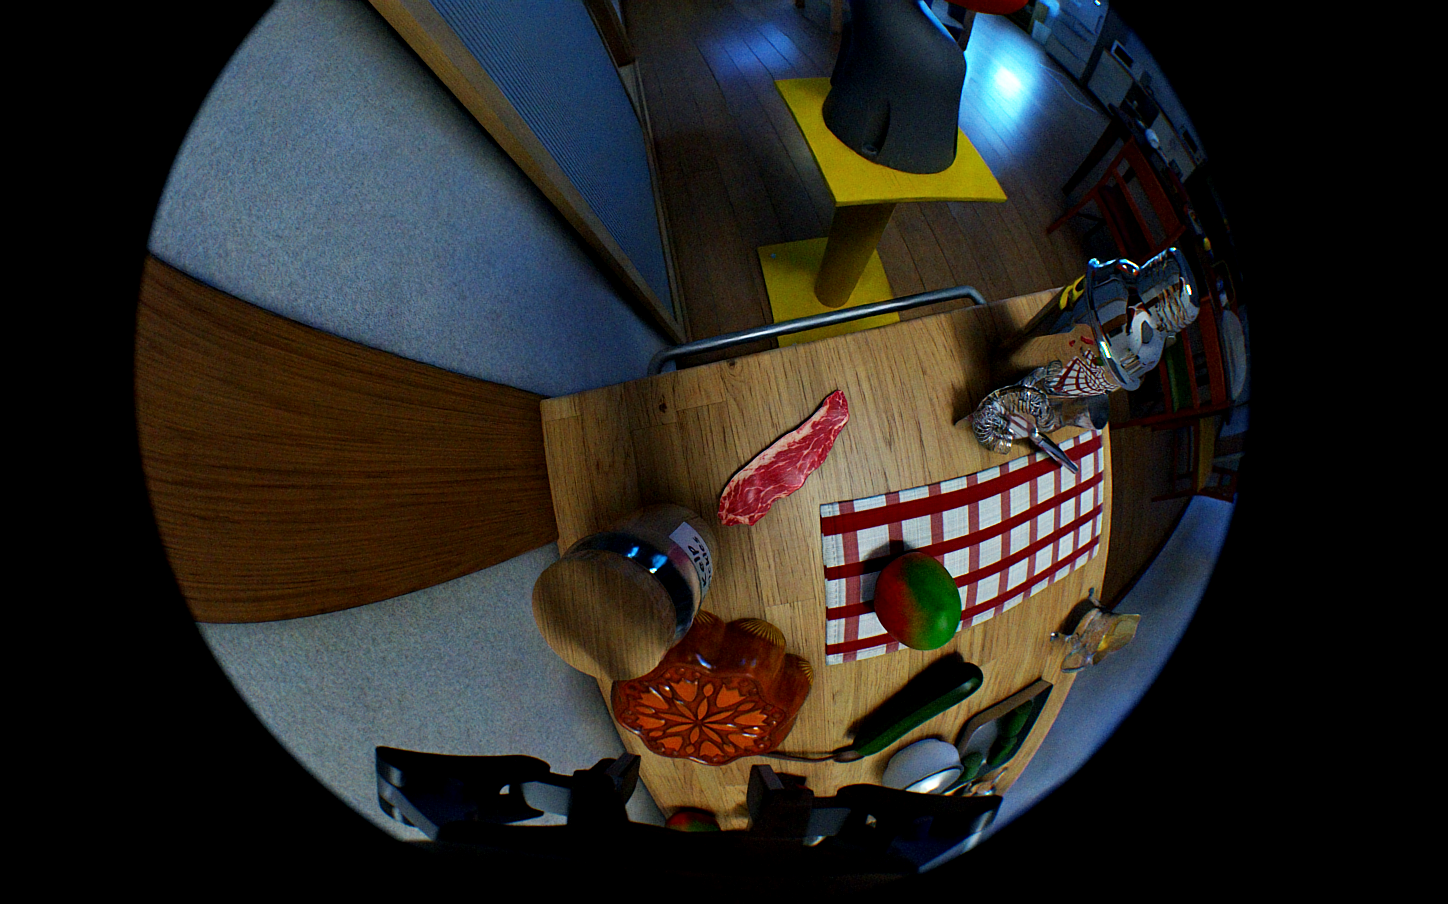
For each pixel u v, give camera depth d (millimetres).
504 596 210
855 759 169
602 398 315
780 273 1167
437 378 201
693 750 173
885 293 1080
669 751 177
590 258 573
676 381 305
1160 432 554
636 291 718
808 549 254
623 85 1066
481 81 219
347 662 61
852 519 249
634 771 63
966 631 196
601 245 536
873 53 266
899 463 253
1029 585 185
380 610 104
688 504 281
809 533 257
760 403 287
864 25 236
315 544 78
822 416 266
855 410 270
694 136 1398
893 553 235
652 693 195
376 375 148
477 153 277
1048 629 157
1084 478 190
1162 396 466
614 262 594
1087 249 887
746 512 262
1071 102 985
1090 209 896
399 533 135
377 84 123
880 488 252
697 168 1348
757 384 291
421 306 205
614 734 235
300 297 100
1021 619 178
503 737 122
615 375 584
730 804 176
